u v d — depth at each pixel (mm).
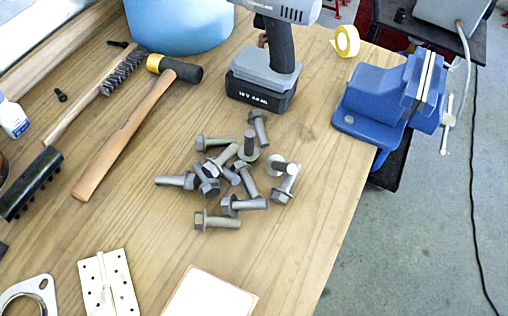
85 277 459
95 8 731
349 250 1392
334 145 607
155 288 462
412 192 1552
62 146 587
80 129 610
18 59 639
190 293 428
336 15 2295
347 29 690
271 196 526
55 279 459
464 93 887
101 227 508
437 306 1260
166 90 668
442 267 1351
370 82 596
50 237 493
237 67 595
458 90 1960
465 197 1543
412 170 1620
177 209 530
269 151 595
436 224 1463
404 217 1480
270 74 584
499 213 1498
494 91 1981
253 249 499
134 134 607
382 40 1440
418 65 552
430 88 522
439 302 1268
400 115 588
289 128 625
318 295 464
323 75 706
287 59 562
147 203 533
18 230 496
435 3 858
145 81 681
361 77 604
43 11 644
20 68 618
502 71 2103
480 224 1464
